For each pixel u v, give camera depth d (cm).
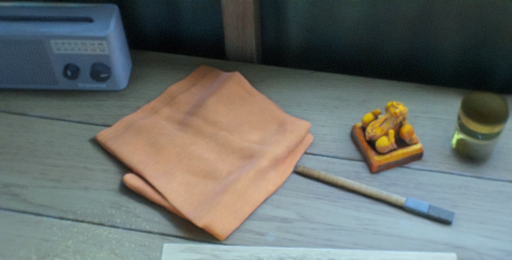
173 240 82.0
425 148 89.6
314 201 84.9
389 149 85.4
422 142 90.2
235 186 82.6
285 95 96.0
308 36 102.6
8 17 90.0
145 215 84.3
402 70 103.7
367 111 93.8
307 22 100.3
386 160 86.2
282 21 101.6
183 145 89.7
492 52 98.4
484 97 85.2
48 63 93.4
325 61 106.9
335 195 85.4
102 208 85.1
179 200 83.6
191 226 83.1
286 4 98.3
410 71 104.6
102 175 88.2
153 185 84.9
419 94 95.5
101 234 82.8
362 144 88.1
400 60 101.9
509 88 103.0
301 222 83.1
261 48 107.5
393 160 86.4
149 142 90.1
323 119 93.1
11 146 91.6
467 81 104.5
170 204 83.7
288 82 97.6
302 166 87.0
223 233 80.8
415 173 87.1
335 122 92.7
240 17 95.0
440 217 81.9
